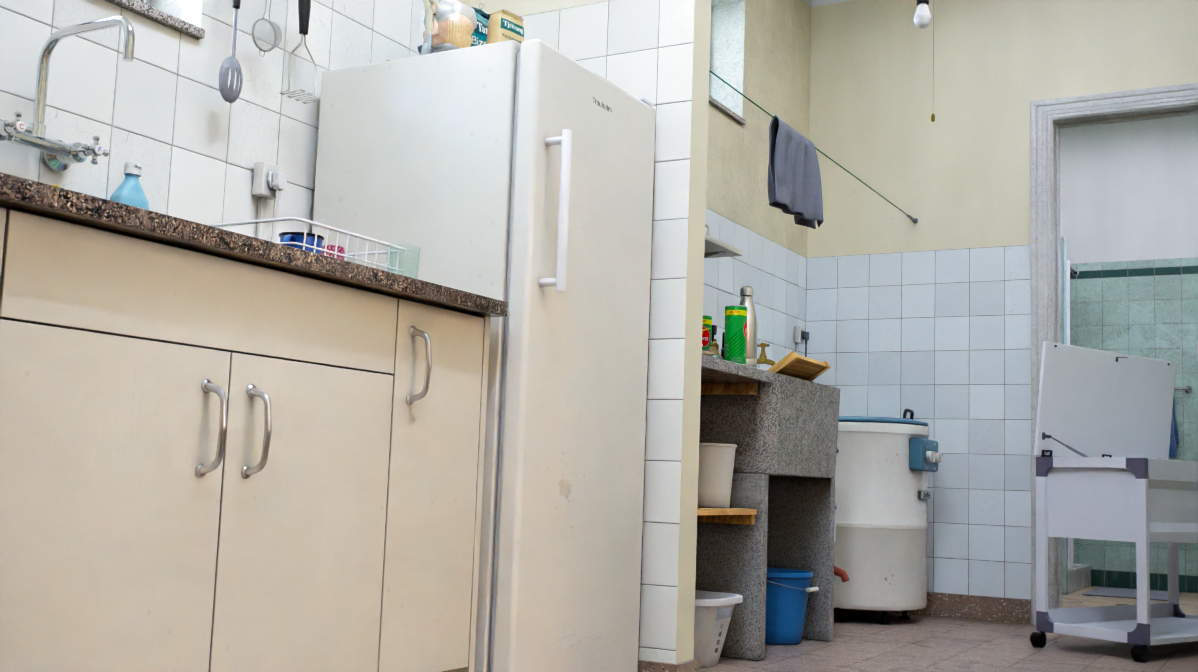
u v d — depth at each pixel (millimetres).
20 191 1584
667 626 3001
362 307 2215
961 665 3872
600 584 2795
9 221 1614
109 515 1738
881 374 5628
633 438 2948
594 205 2811
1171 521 4267
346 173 2842
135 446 1779
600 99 2847
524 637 2521
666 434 3061
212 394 1907
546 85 2643
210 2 2678
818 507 4421
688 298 3090
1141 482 4175
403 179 2758
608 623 2823
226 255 1935
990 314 5422
